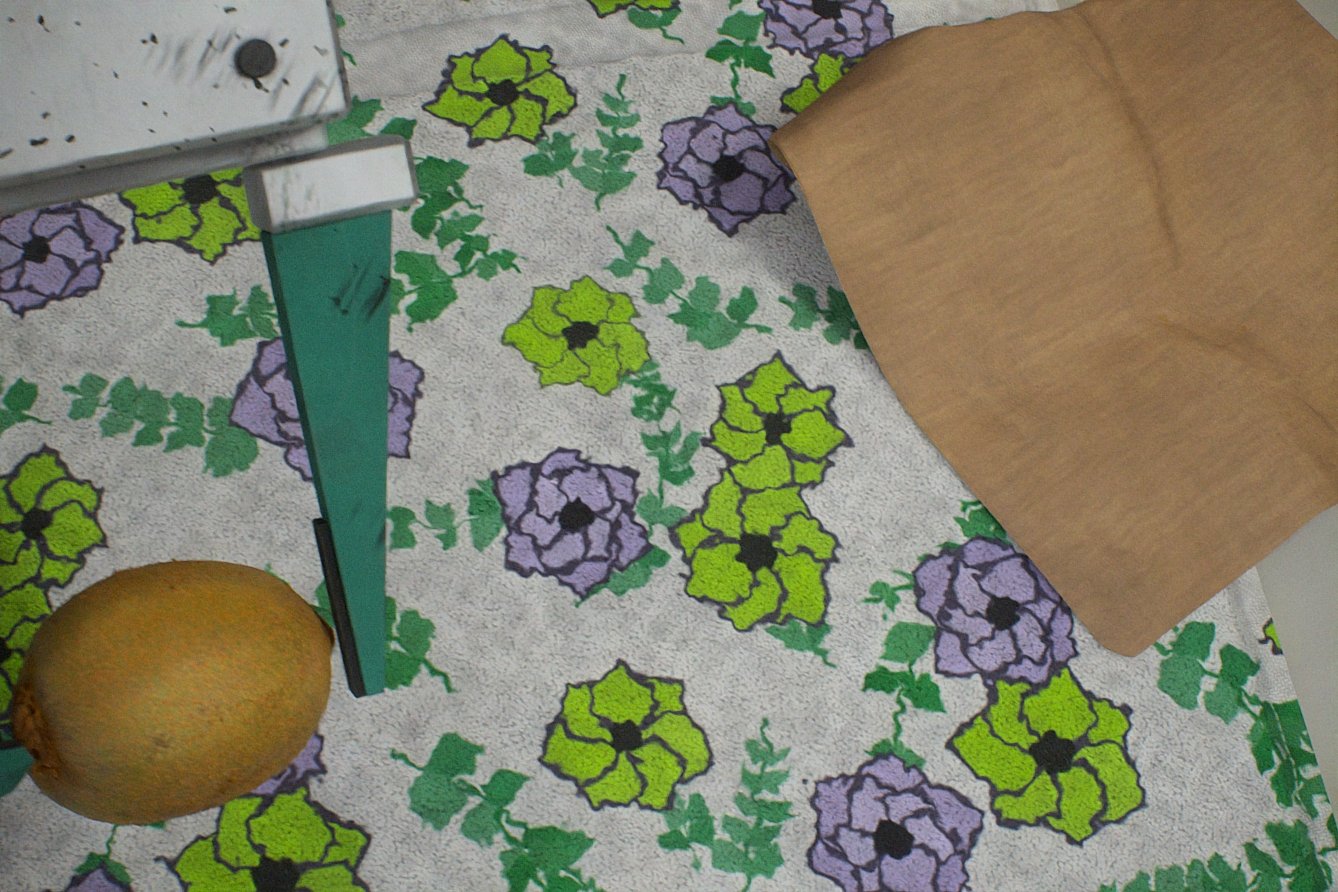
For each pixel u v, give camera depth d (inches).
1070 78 20.95
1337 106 22.40
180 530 18.95
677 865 18.06
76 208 20.39
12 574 18.54
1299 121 22.24
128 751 12.31
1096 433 20.23
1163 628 19.53
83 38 11.31
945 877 18.30
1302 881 18.67
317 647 13.22
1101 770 18.95
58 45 11.27
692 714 18.73
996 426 20.40
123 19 11.38
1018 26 20.63
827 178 20.01
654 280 20.80
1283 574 20.24
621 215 21.11
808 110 20.33
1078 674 19.37
